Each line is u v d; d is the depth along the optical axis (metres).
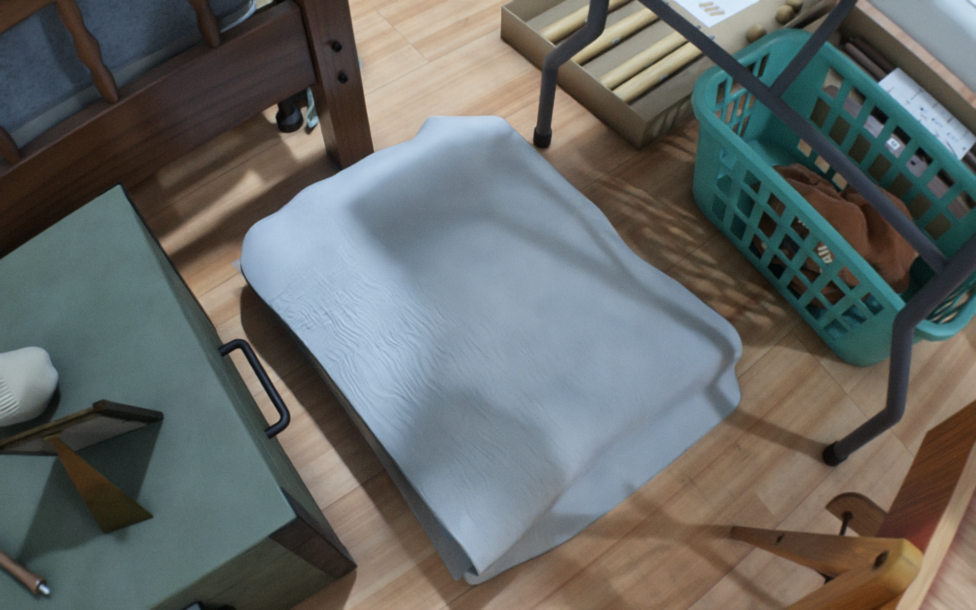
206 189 1.159
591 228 0.914
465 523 0.750
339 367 0.854
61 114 0.827
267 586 0.668
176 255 1.097
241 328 1.030
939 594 0.346
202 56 0.836
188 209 1.141
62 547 0.543
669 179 1.132
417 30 1.326
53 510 0.559
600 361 0.830
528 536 0.838
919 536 0.376
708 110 0.915
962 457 0.387
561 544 0.862
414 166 0.968
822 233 0.821
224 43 0.845
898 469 0.873
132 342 0.639
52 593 0.522
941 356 0.952
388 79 1.263
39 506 0.561
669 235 1.079
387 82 1.260
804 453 0.898
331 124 1.055
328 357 0.866
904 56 1.189
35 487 0.570
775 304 1.013
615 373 0.826
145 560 0.539
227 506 0.562
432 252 0.865
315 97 1.054
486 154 0.987
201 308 0.944
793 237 0.905
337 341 0.867
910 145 0.925
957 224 0.903
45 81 0.775
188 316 0.677
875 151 0.987
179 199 1.152
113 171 0.875
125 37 0.805
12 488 0.569
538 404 0.805
